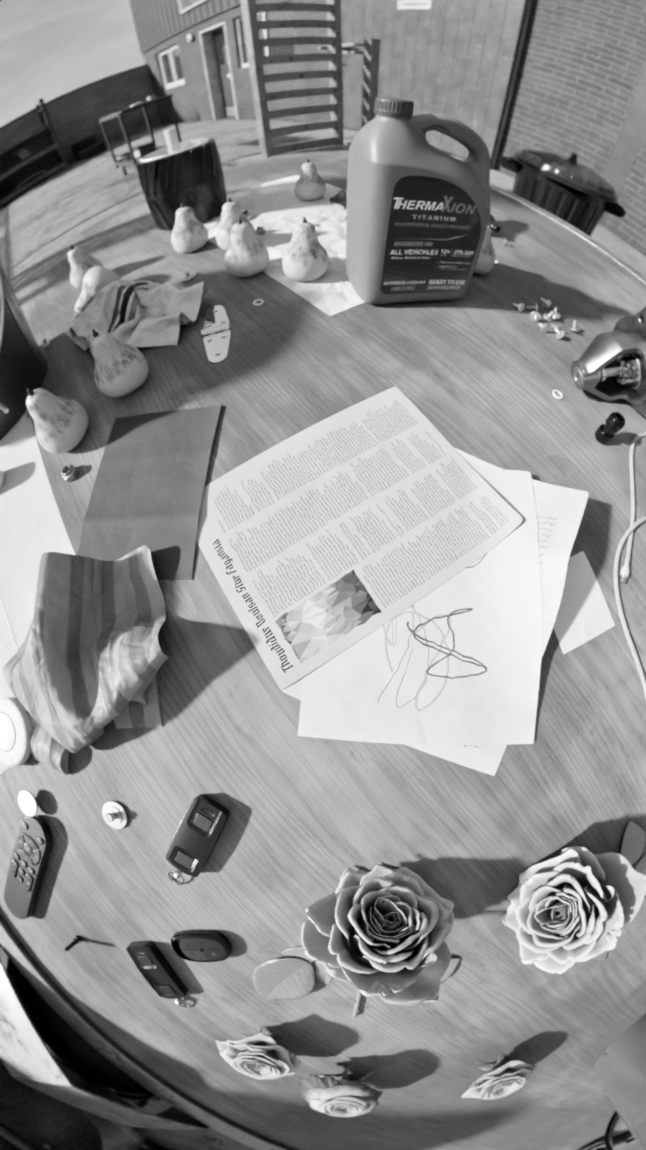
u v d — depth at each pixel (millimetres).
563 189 778
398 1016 228
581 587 345
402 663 327
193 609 339
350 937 229
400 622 336
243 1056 172
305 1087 165
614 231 1586
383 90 1528
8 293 280
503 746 308
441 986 240
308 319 437
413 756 308
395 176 247
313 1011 231
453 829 290
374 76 459
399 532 356
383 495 366
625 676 322
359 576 346
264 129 601
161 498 367
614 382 401
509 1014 219
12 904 231
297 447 381
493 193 625
